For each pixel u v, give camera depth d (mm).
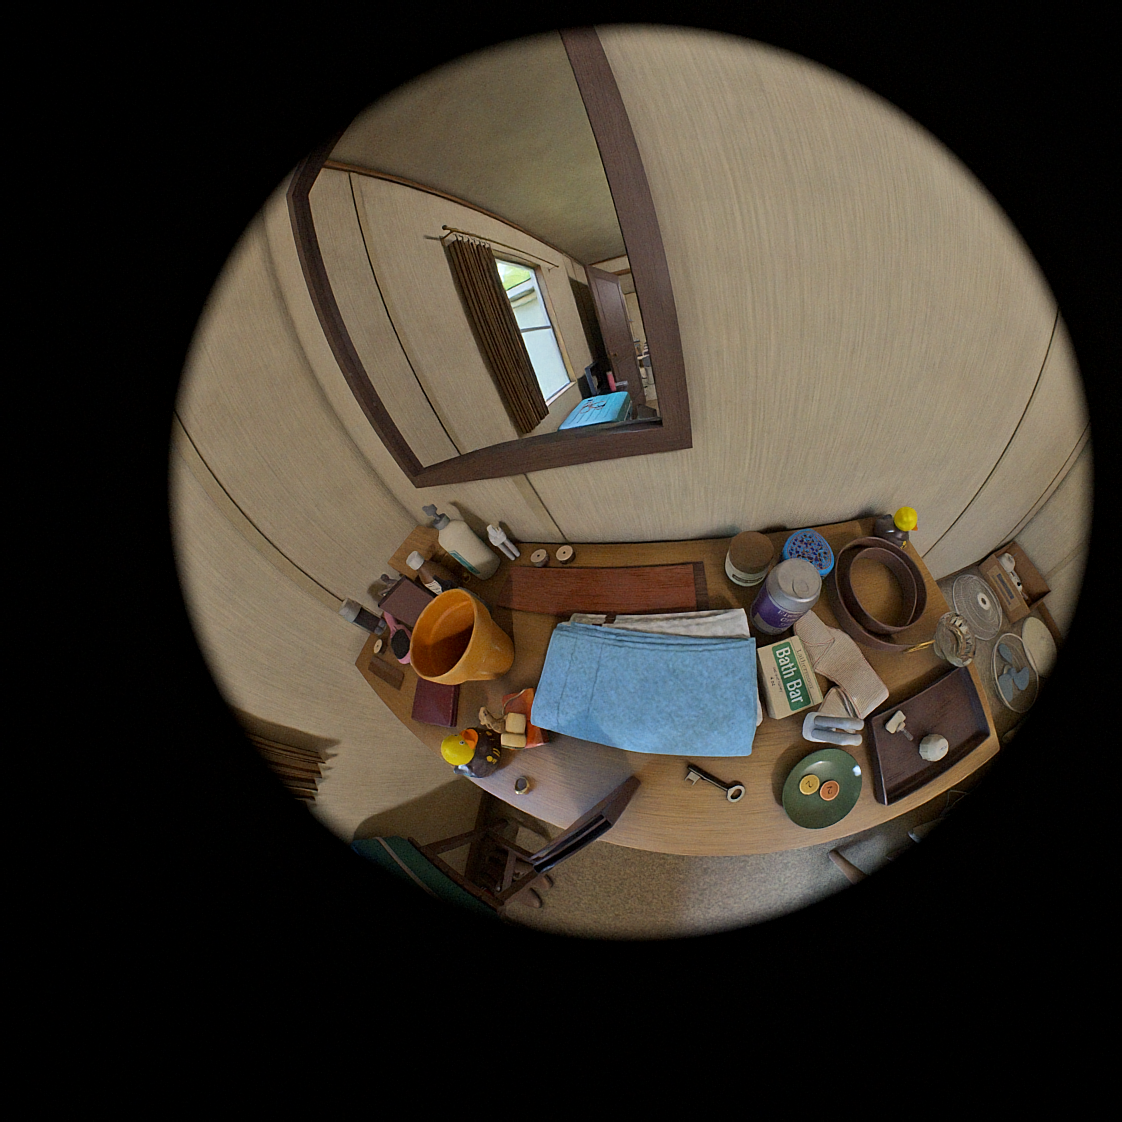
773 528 385
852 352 176
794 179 75
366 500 414
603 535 453
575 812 103
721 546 385
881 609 200
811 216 97
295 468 215
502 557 475
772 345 198
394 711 179
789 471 300
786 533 365
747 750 130
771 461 294
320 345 191
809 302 157
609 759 161
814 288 146
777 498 337
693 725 161
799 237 116
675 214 127
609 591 357
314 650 165
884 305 127
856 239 94
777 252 133
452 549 357
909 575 193
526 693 229
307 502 244
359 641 292
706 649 228
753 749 139
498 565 453
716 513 375
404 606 304
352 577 333
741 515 371
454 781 292
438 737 163
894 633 163
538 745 169
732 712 161
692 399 255
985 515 254
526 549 482
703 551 387
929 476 244
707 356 220
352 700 192
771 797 85
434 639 234
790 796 75
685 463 317
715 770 131
